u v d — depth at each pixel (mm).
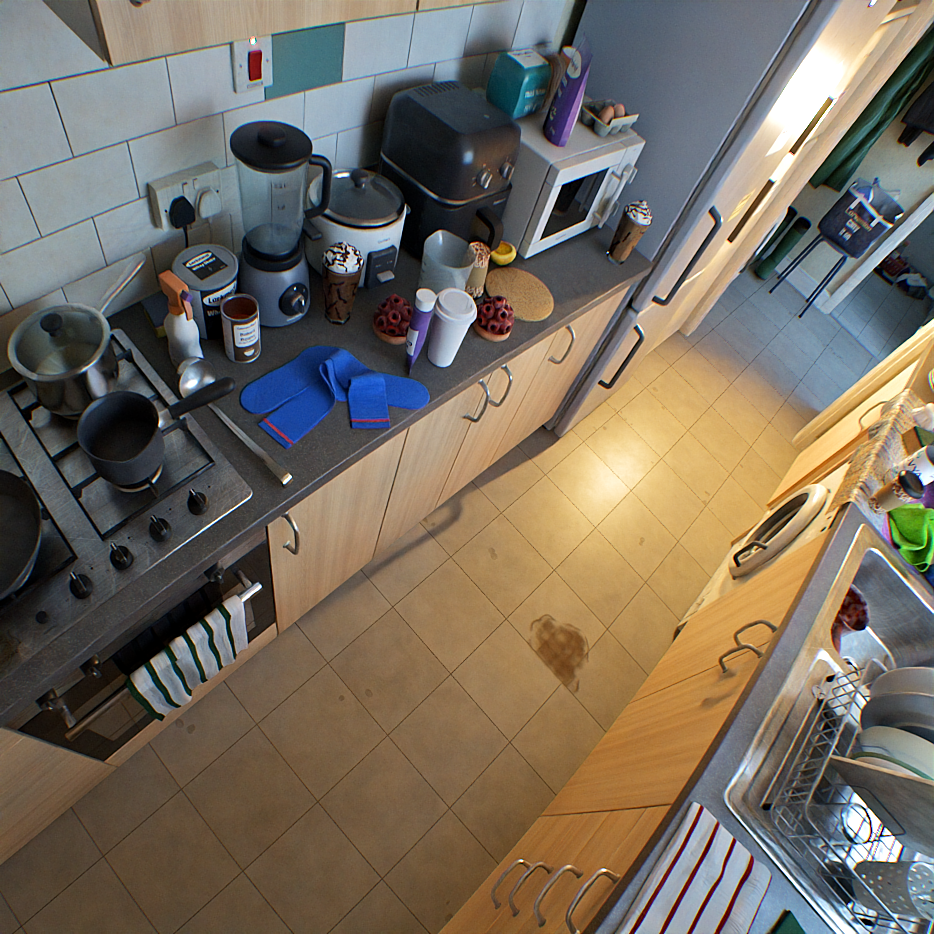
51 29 649
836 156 2743
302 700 1740
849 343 3310
